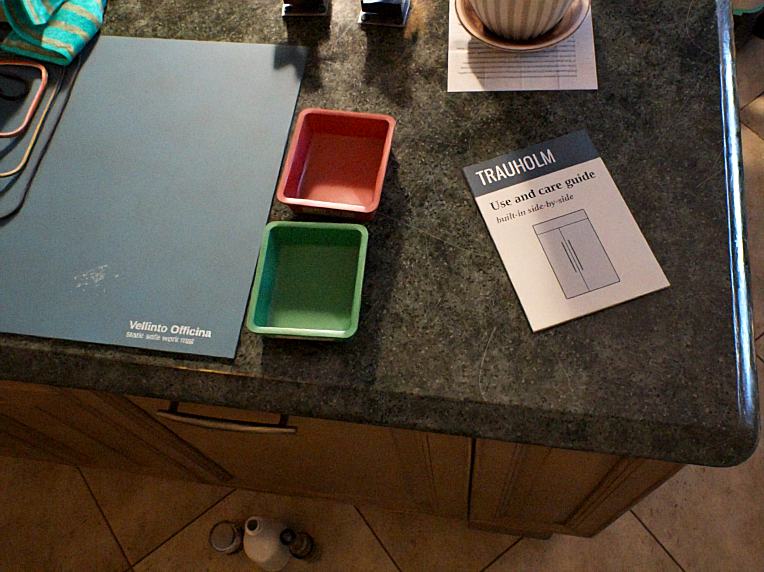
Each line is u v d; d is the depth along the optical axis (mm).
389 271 790
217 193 849
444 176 836
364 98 894
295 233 791
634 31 902
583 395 713
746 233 792
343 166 850
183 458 1303
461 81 892
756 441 698
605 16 916
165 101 915
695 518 1508
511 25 854
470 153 846
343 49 930
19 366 794
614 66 881
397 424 739
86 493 1641
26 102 934
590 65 885
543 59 895
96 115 915
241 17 970
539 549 1509
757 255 1746
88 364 782
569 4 845
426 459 1012
